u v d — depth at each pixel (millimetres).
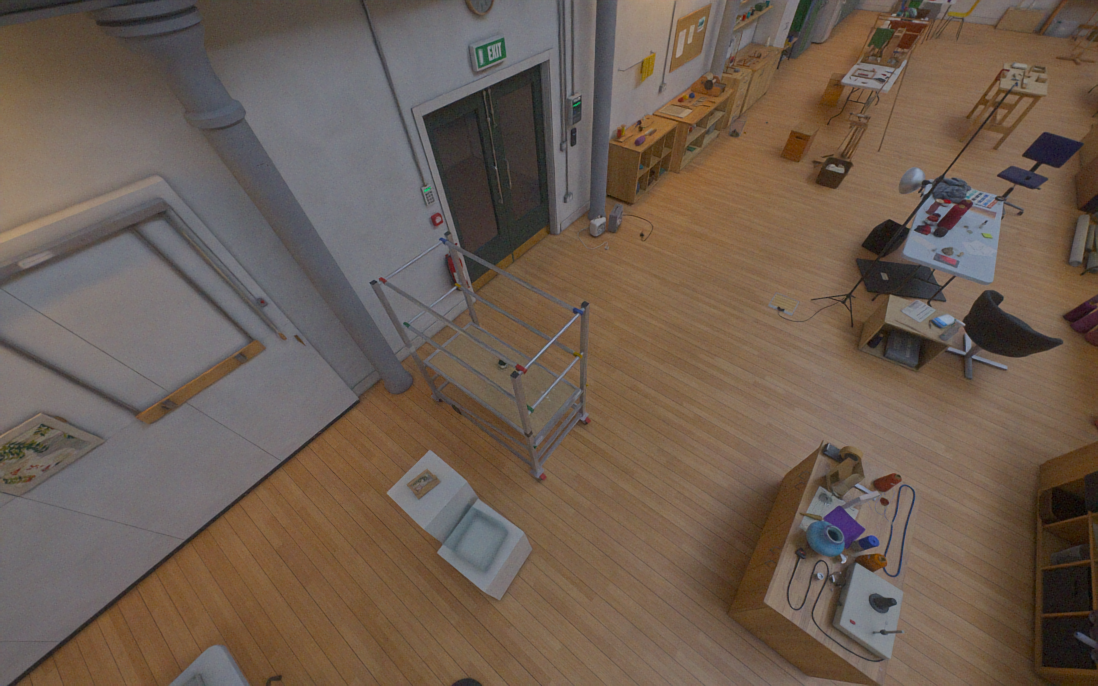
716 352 4100
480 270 4609
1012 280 4673
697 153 6725
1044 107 7624
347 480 3338
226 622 2732
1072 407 3621
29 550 2255
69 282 1886
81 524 2402
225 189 2274
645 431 3561
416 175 3231
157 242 2073
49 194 1776
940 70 8956
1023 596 2729
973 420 3561
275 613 2759
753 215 5603
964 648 2561
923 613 2681
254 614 2758
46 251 1753
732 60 6804
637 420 3631
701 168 6452
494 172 4048
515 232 4803
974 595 2739
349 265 3129
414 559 2952
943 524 3026
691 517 3096
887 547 2250
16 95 1592
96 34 1676
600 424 3614
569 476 3319
